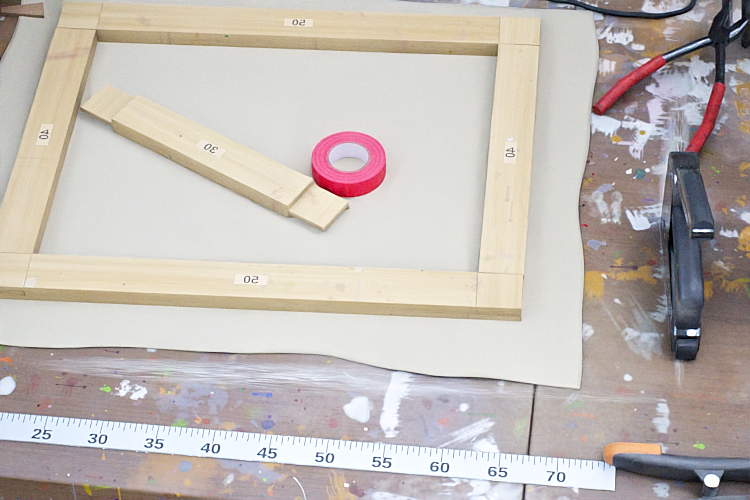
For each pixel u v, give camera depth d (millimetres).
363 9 2202
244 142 2067
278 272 1927
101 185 2031
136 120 2064
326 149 2032
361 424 1830
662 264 1953
